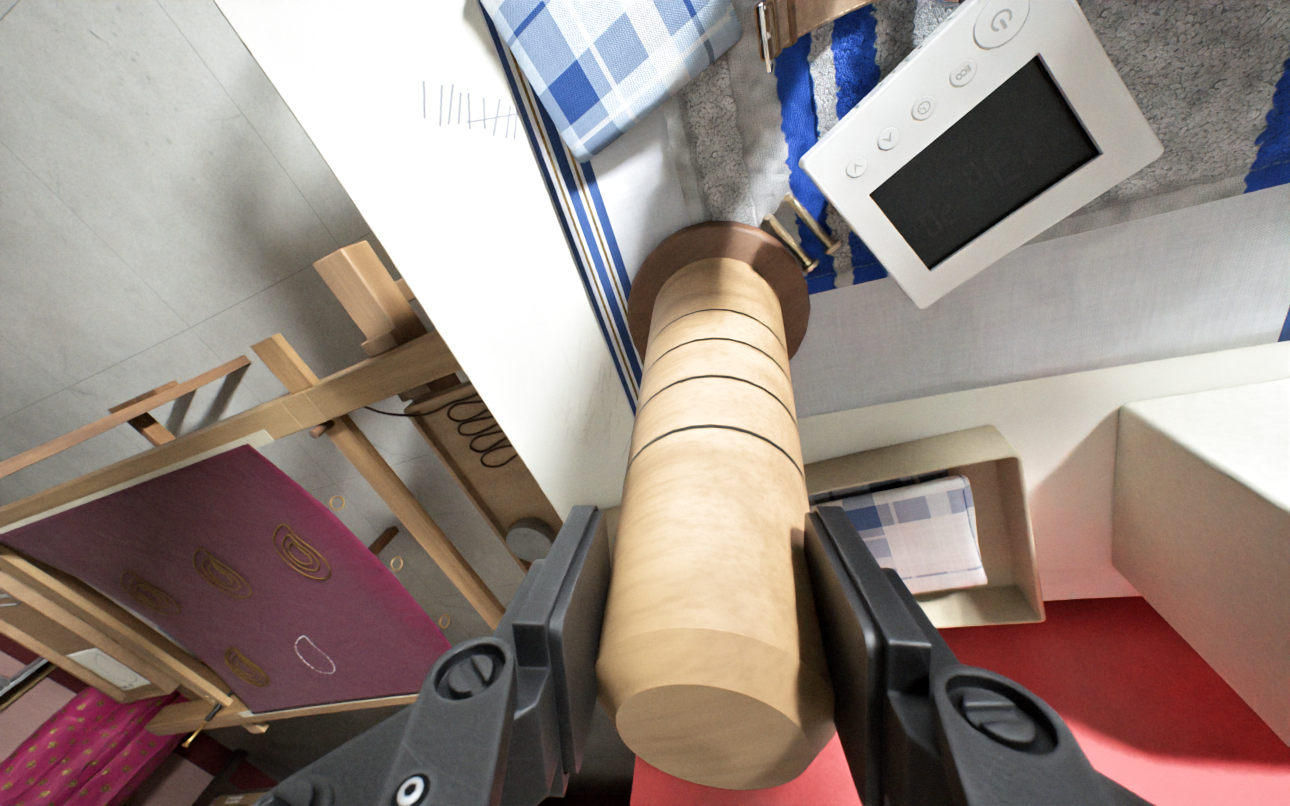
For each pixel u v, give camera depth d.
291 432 0.611
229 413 1.497
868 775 0.068
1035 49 0.168
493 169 0.264
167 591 0.880
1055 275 0.244
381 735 0.063
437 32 0.236
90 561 0.855
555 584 0.078
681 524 0.100
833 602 0.080
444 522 1.590
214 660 0.990
